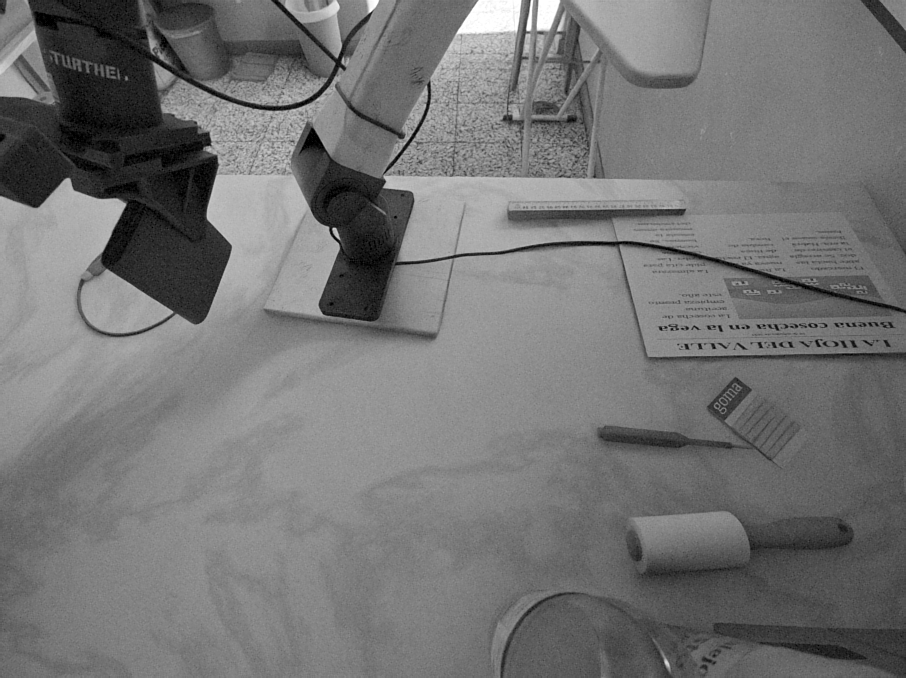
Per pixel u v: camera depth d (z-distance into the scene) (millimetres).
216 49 2223
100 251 558
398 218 544
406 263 514
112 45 247
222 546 383
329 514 394
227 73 2339
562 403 441
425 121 2087
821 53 665
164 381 464
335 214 412
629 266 518
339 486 406
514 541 380
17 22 1546
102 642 350
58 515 399
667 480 401
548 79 2234
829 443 414
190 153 326
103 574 374
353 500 400
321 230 551
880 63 565
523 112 1949
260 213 584
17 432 440
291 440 429
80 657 345
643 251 529
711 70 978
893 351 454
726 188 585
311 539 384
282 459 420
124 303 516
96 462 423
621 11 788
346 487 406
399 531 386
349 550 379
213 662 342
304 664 340
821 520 356
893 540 372
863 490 392
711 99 974
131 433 437
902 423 422
